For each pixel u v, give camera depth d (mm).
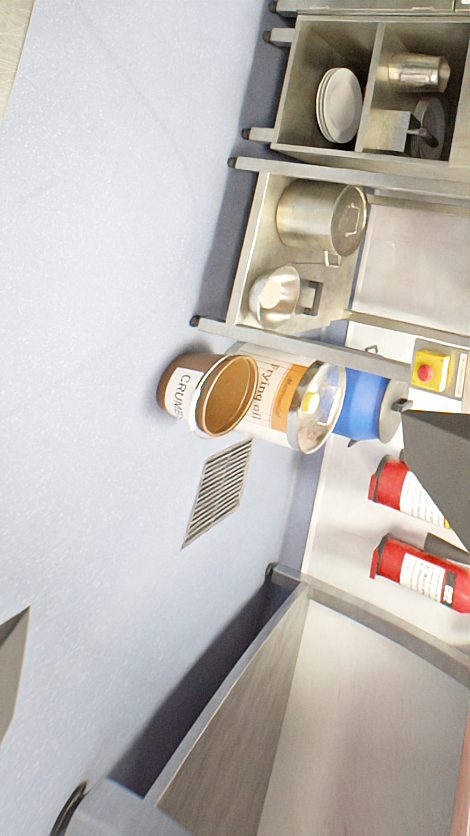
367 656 2001
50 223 1123
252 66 1647
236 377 1575
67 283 1173
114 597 1470
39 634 1330
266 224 1550
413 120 1610
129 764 1696
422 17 1458
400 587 1999
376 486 1909
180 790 1587
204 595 1790
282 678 1962
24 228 1082
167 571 1613
